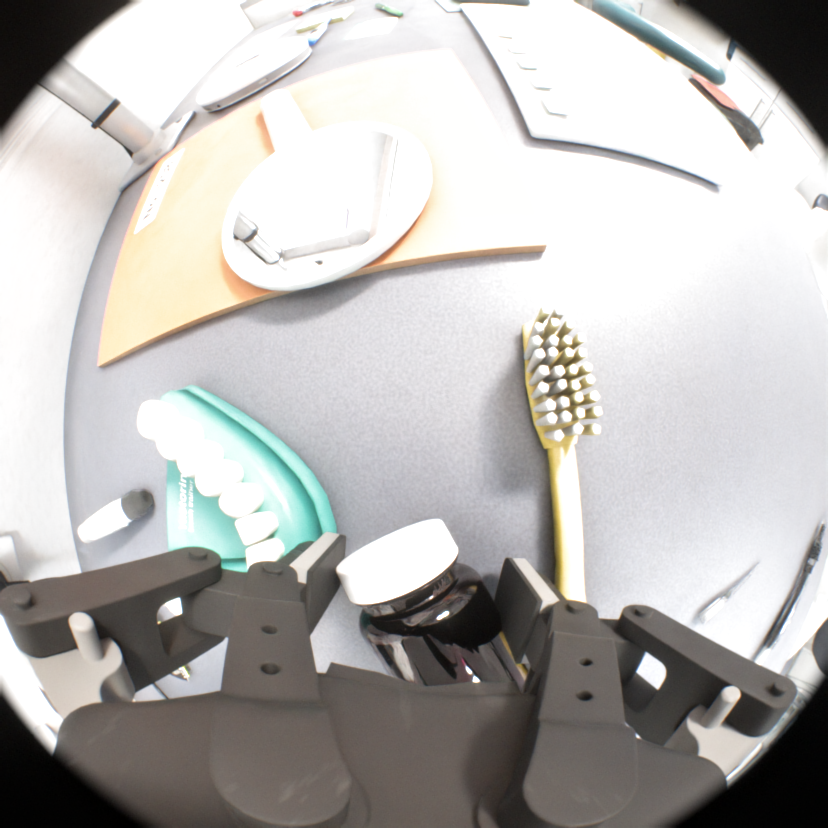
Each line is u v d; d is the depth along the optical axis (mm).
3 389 108
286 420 134
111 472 161
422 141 129
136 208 180
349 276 133
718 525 95
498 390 120
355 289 133
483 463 119
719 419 99
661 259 109
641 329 110
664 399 106
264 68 150
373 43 160
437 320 126
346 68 150
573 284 117
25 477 131
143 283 159
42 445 158
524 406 118
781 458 86
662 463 105
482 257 125
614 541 106
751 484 91
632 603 101
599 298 115
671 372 106
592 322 115
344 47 166
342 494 128
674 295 107
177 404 117
